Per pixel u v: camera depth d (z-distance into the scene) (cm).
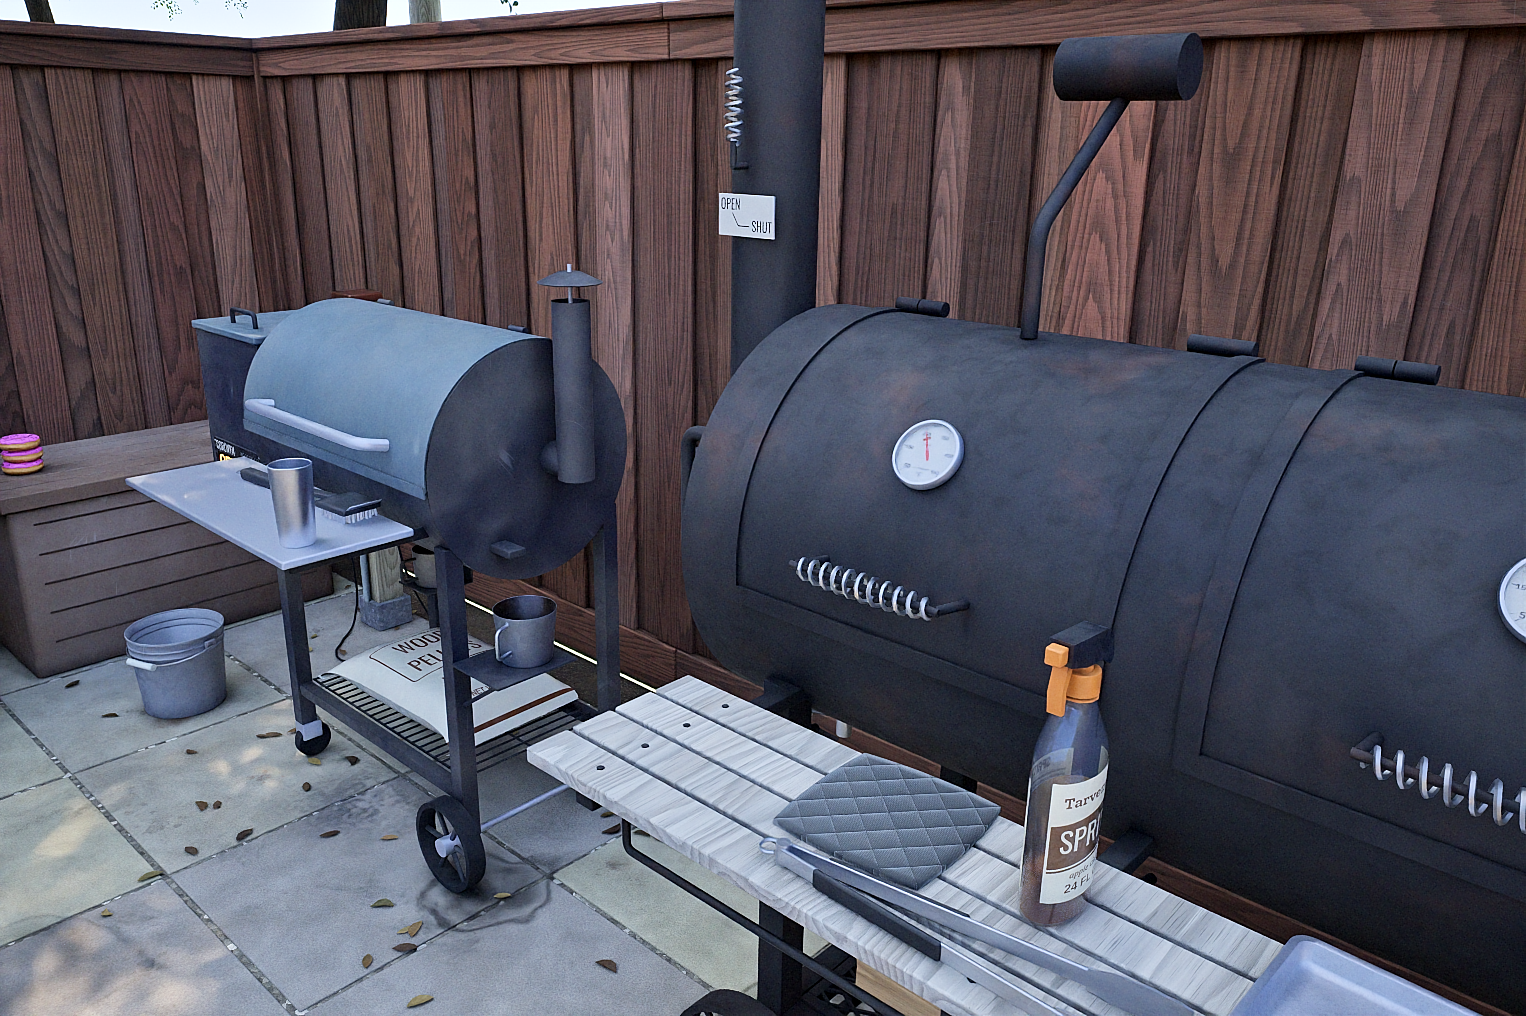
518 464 228.9
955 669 128.9
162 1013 206.7
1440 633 97.6
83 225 379.5
